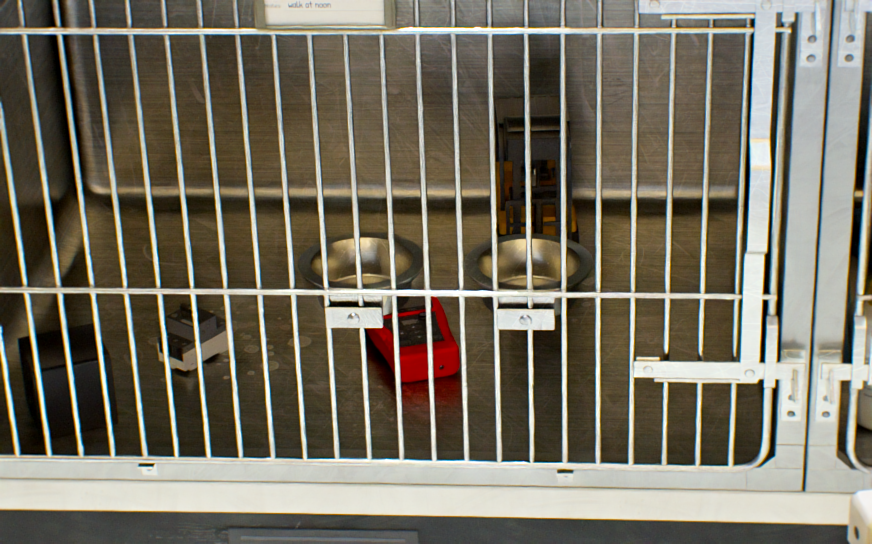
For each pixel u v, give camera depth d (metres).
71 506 2.319
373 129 2.847
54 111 2.791
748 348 2.124
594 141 2.829
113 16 2.800
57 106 2.806
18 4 2.027
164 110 2.859
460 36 2.773
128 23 2.026
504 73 2.793
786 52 1.984
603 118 2.812
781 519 2.251
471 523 2.350
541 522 2.341
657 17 2.738
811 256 2.102
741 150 2.037
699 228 2.785
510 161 2.757
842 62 2.000
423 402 2.403
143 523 2.386
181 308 2.495
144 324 2.595
